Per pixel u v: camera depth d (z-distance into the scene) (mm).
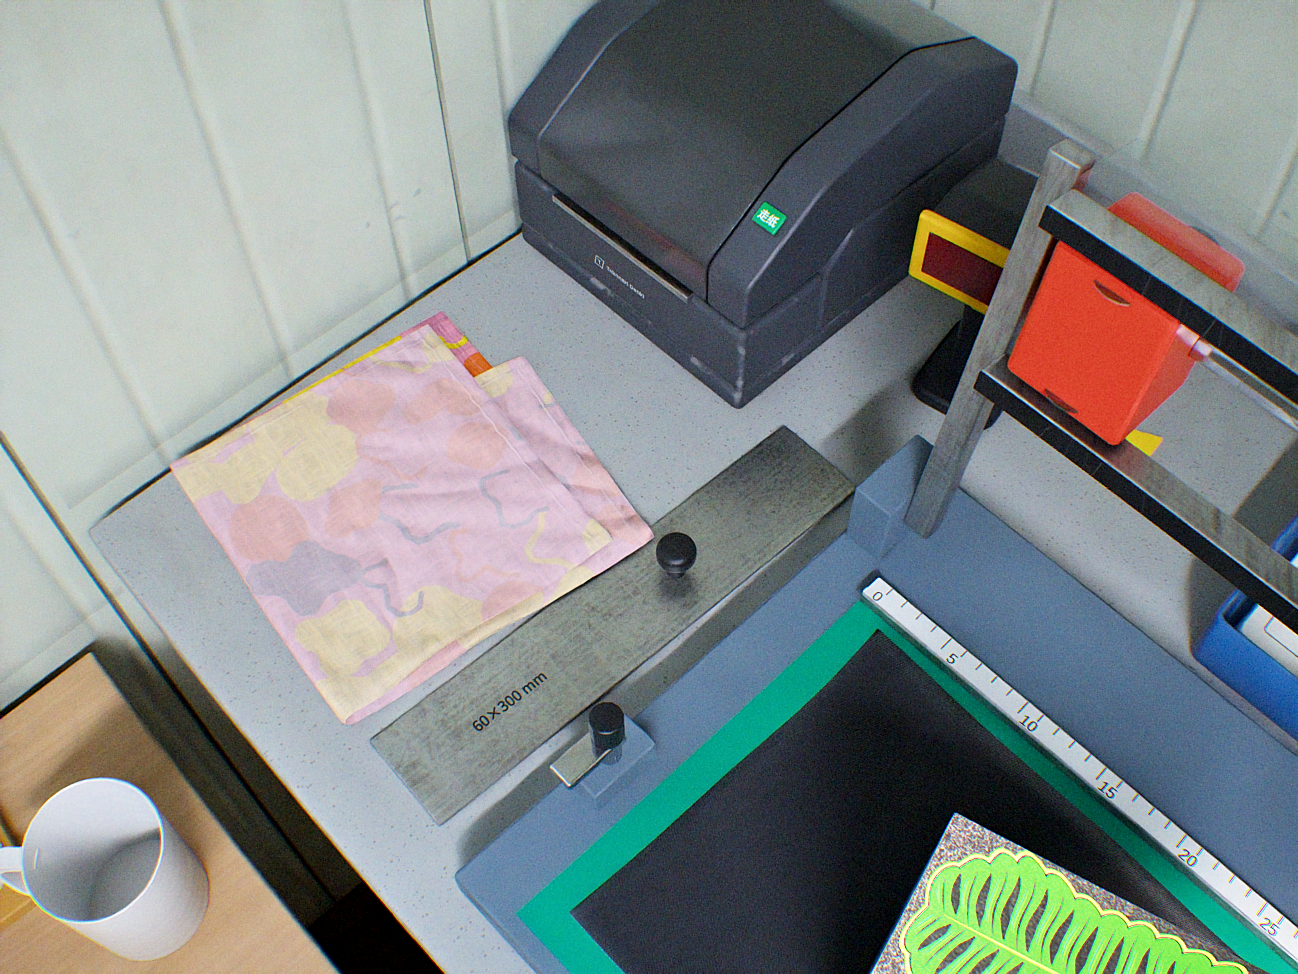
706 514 743
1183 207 821
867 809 616
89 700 786
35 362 664
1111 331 506
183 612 709
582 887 595
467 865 601
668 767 629
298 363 823
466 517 739
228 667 690
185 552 731
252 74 656
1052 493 755
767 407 790
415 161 787
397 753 661
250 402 811
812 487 754
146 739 772
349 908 1402
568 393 795
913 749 633
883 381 801
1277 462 768
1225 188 827
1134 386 511
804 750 633
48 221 618
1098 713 644
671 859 602
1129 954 445
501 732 668
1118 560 729
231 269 731
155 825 711
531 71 812
